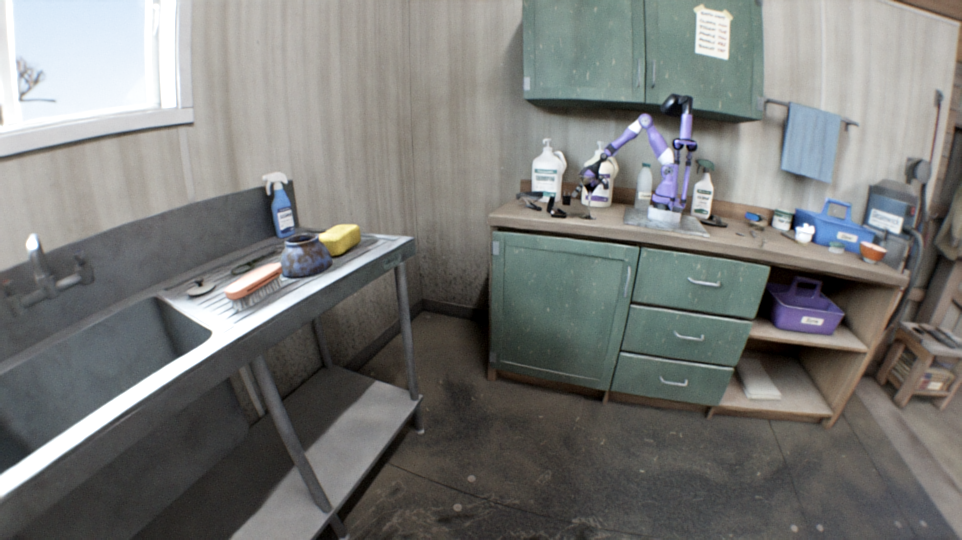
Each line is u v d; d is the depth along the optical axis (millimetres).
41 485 167
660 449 1197
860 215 1059
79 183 487
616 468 1146
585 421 1409
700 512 881
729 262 1035
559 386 1619
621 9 1065
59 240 456
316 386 1349
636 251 1173
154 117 645
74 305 497
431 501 1063
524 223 1307
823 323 985
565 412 1474
